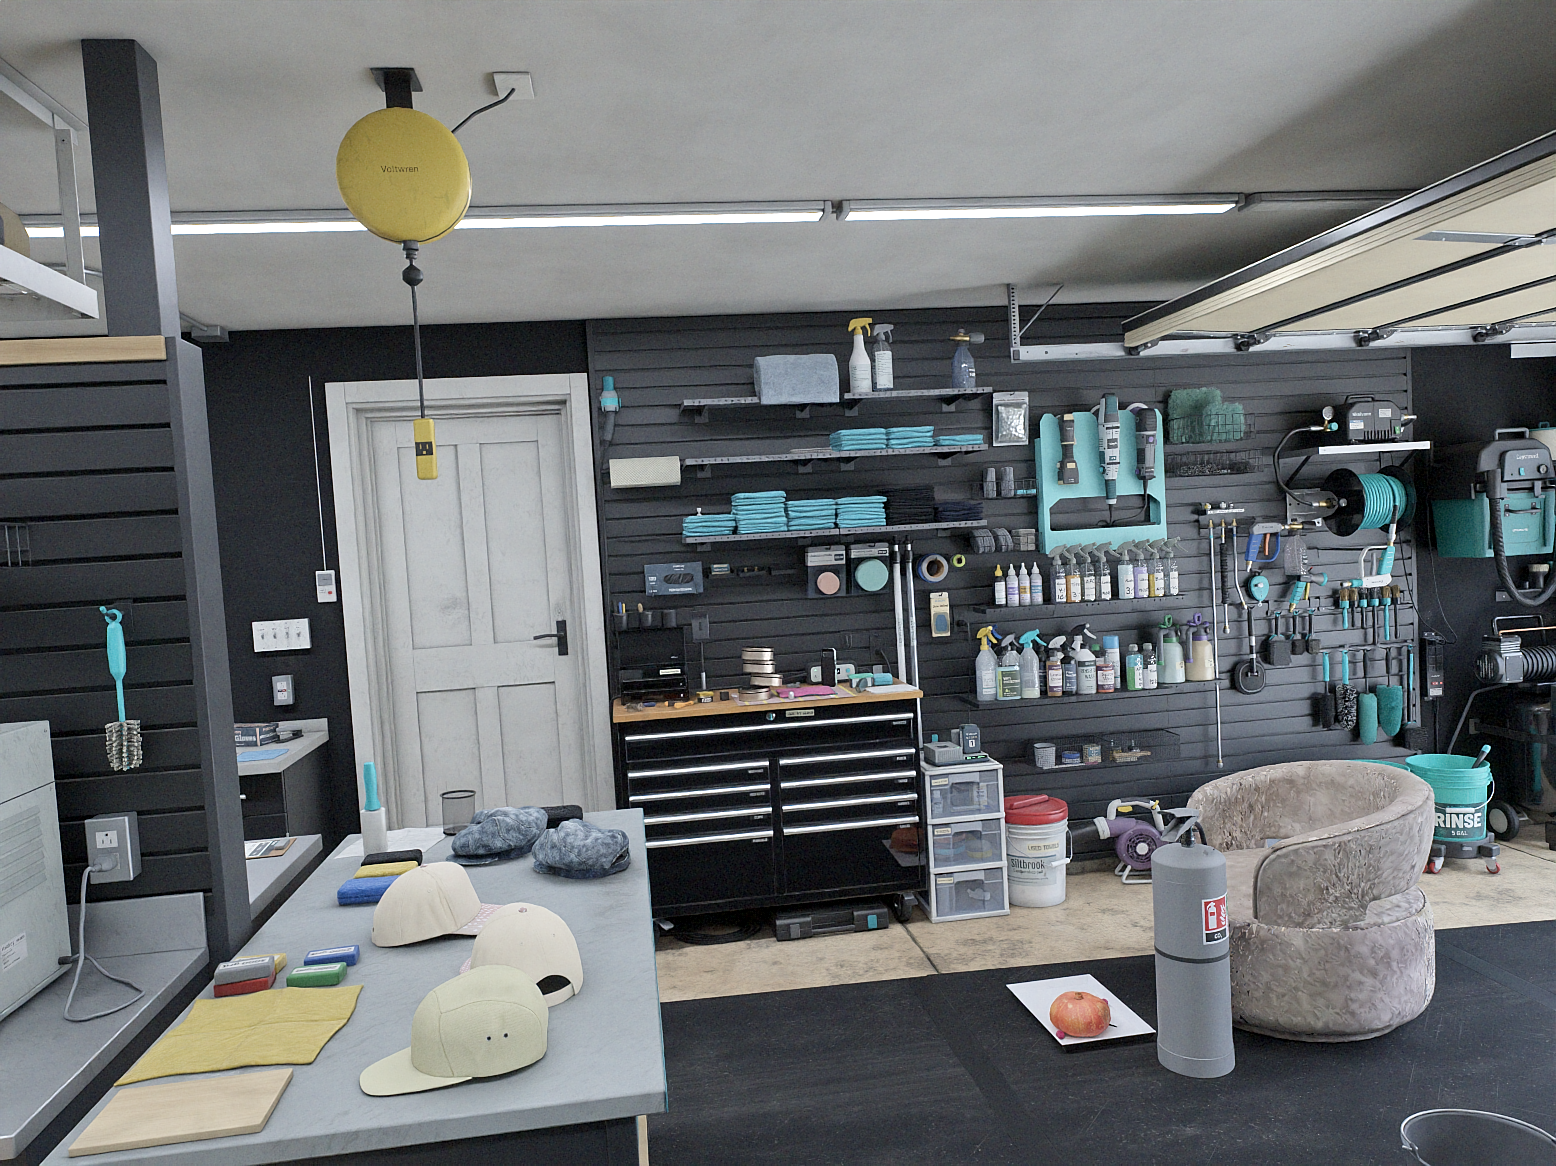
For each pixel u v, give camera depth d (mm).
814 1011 3567
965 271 3995
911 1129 2834
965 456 4664
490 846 2422
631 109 2323
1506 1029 3174
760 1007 3622
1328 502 4674
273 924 2109
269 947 1983
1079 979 3639
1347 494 4659
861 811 4208
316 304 3906
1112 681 4534
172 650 1928
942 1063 3172
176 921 1935
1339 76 2373
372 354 4331
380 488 4497
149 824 1936
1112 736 4816
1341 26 2124
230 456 4276
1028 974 3758
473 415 4506
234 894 2005
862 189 2962
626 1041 1523
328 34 1913
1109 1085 2994
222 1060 1529
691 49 2056
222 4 1790
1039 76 2277
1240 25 2093
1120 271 4147
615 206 2957
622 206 2959
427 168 2073
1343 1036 3143
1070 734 4803
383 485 4498
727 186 2869
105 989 1776
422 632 4560
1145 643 4588
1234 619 4885
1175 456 4795
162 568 1919
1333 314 3983
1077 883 4674
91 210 2759
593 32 1964
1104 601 4591
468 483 4545
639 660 4419
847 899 4387
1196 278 4353
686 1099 3054
